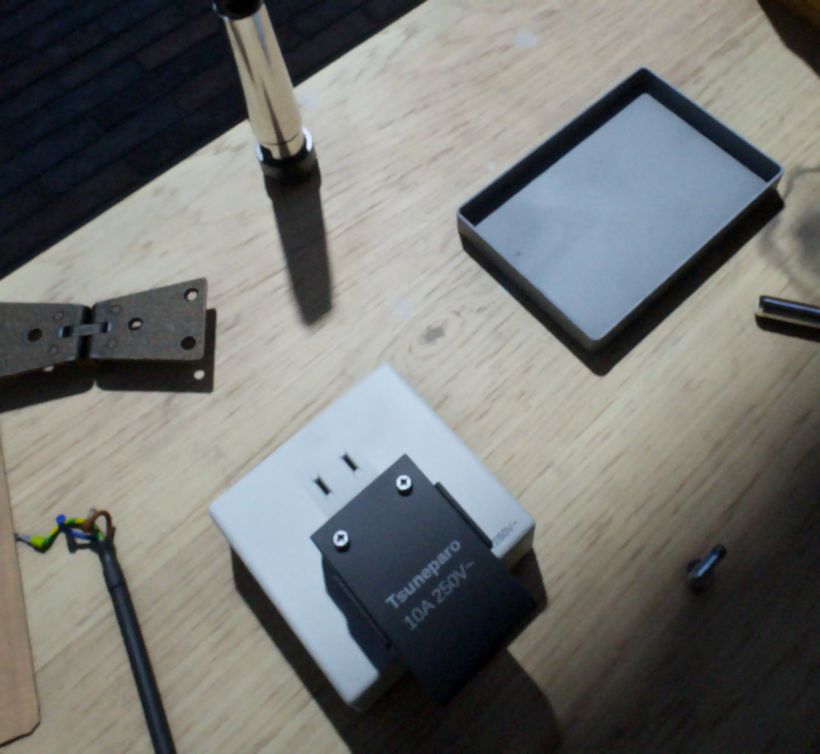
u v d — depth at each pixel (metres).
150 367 0.400
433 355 0.400
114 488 0.371
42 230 1.387
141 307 0.400
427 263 0.425
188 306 0.400
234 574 0.352
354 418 0.350
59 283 0.424
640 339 0.401
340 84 0.487
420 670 0.283
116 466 0.376
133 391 0.394
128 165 1.455
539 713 0.324
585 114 0.455
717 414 0.382
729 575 0.347
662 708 0.324
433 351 0.401
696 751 0.316
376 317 0.411
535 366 0.396
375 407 0.352
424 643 0.287
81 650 0.339
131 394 0.394
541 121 0.469
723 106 0.472
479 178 0.451
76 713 0.328
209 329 0.410
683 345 0.399
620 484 0.367
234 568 0.353
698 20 0.505
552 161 0.450
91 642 0.340
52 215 1.402
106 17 1.632
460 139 0.464
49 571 0.354
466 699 0.327
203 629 0.342
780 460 0.371
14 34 1.615
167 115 1.504
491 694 0.327
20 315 0.399
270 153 0.434
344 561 0.301
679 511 0.361
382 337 0.405
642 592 0.345
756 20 0.504
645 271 0.415
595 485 0.367
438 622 0.290
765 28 0.501
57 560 0.357
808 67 0.485
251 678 0.332
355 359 0.400
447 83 0.485
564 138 0.455
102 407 0.391
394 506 0.310
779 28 0.500
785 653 0.332
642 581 0.347
